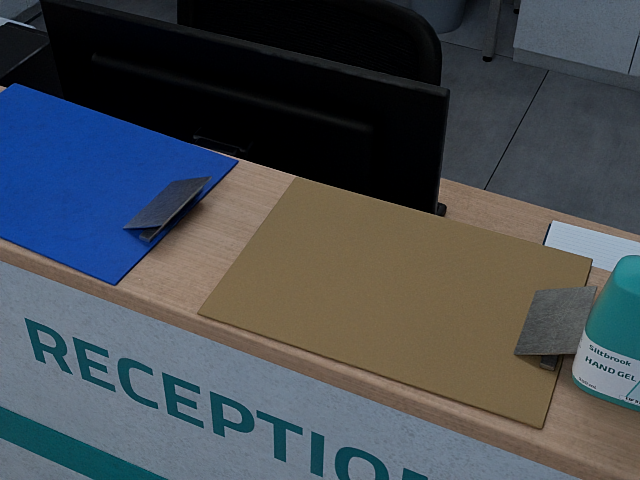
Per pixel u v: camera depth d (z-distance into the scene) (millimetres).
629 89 3184
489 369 825
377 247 943
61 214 973
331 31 1666
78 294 1007
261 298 886
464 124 3010
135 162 1042
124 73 1162
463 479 911
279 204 991
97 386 1113
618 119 3048
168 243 947
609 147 2930
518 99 3126
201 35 1104
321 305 881
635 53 3043
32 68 1323
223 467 1101
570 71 3238
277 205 990
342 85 1066
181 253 936
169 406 1067
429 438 894
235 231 963
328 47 1686
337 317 869
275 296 888
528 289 902
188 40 1114
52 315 1057
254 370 951
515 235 1483
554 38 3134
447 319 870
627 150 2919
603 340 764
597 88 3186
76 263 917
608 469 754
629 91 3175
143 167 1035
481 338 853
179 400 1049
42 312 1063
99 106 1260
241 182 1024
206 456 1103
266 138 1139
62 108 1119
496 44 3396
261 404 984
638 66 3066
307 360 836
